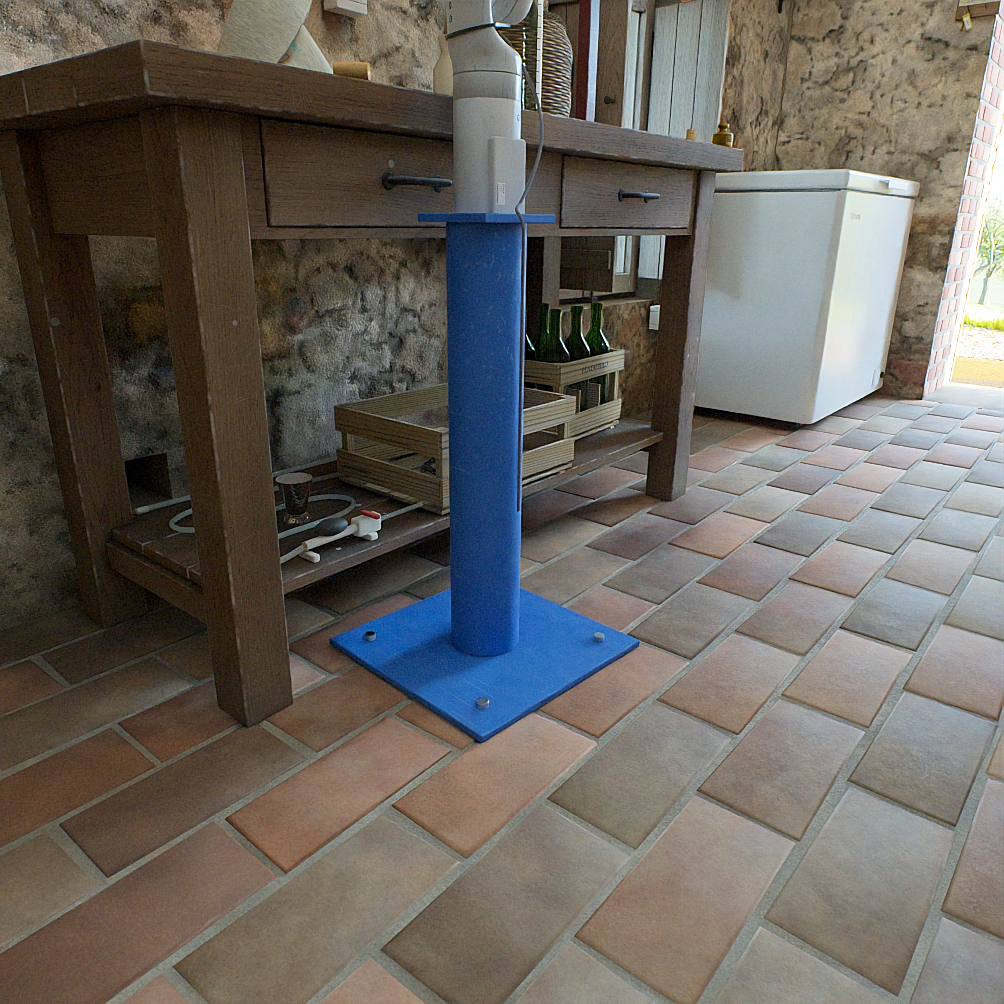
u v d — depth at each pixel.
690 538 1.790
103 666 1.250
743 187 2.594
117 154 0.990
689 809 0.964
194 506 1.036
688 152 1.615
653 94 2.640
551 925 0.801
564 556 1.696
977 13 2.789
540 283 2.112
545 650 1.291
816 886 0.854
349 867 0.871
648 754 1.061
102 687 1.197
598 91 2.094
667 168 1.649
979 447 2.564
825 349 2.594
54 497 1.375
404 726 1.113
